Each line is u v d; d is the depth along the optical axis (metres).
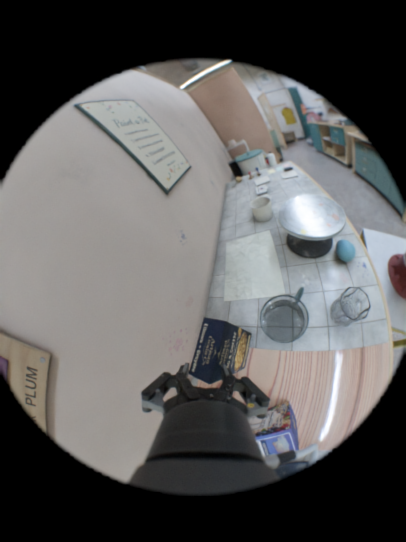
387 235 0.182
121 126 0.191
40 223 0.105
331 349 0.187
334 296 0.234
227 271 0.499
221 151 1.156
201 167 0.598
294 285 0.322
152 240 0.303
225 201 0.802
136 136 0.240
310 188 0.423
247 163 0.837
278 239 0.426
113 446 0.103
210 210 0.605
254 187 0.693
